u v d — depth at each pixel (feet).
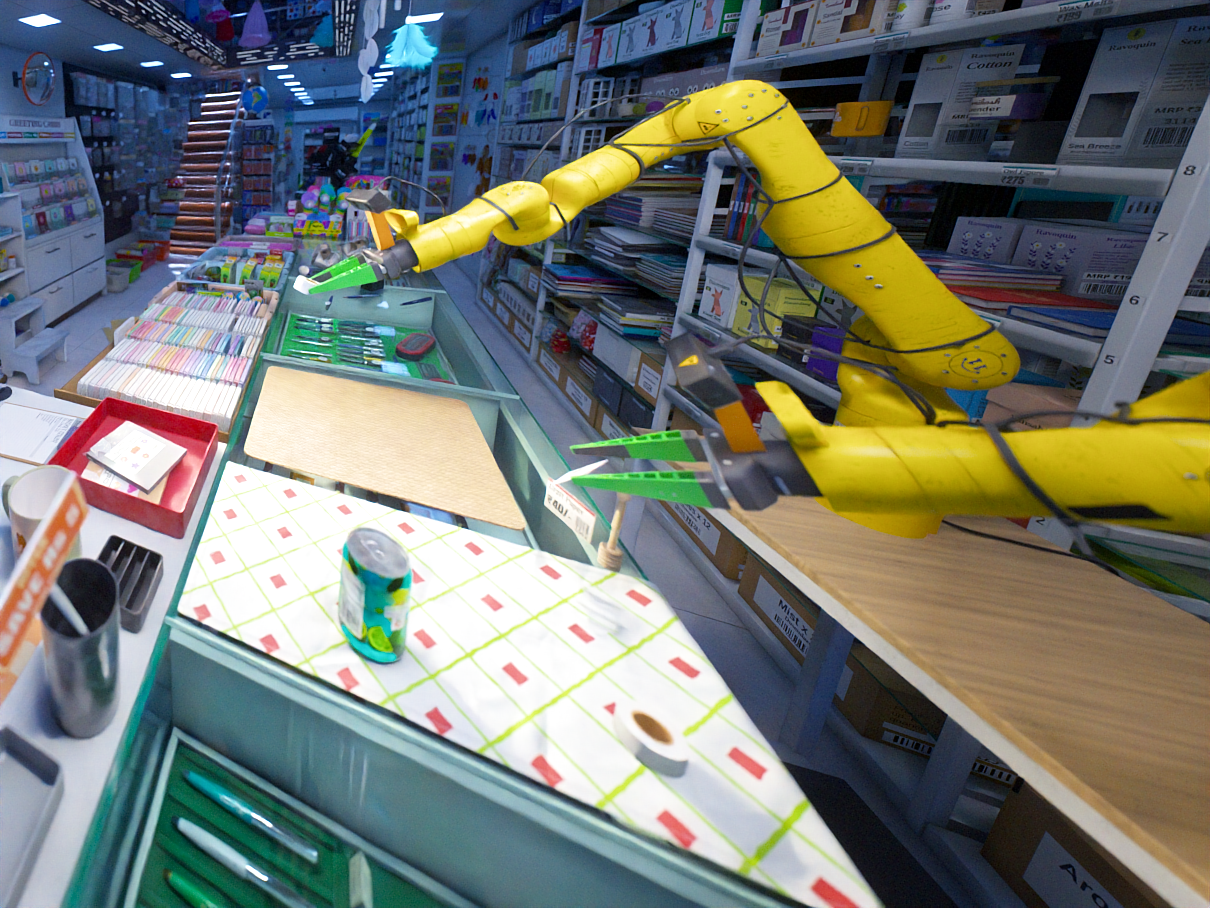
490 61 13.219
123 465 2.552
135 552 2.015
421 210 17.210
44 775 1.357
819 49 3.715
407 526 2.062
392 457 2.496
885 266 1.955
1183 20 2.442
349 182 9.610
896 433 1.311
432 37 12.350
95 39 10.894
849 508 1.340
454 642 1.585
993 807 2.885
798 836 1.123
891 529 2.118
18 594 0.894
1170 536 2.281
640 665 1.495
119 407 3.092
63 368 9.452
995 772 2.978
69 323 11.858
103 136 15.704
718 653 3.903
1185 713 1.458
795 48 4.006
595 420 6.632
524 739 1.327
